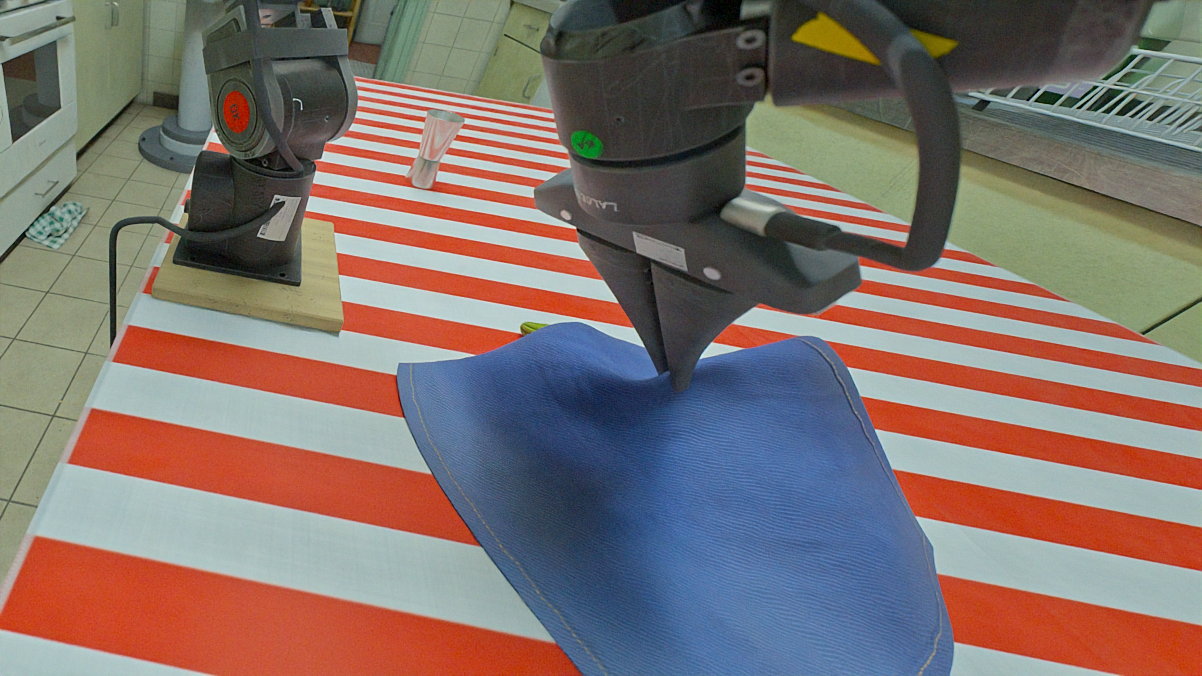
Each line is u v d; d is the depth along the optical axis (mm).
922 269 139
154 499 230
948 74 119
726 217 180
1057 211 655
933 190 127
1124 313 592
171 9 2628
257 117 290
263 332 335
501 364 316
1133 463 338
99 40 2095
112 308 450
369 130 725
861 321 449
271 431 270
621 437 278
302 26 323
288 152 299
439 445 274
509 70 2290
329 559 218
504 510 247
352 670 186
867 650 210
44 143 1571
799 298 166
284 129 295
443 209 533
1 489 957
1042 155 662
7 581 196
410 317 369
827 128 943
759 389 262
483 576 221
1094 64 106
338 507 239
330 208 500
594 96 172
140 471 241
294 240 367
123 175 2134
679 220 188
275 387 296
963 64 116
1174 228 570
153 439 256
